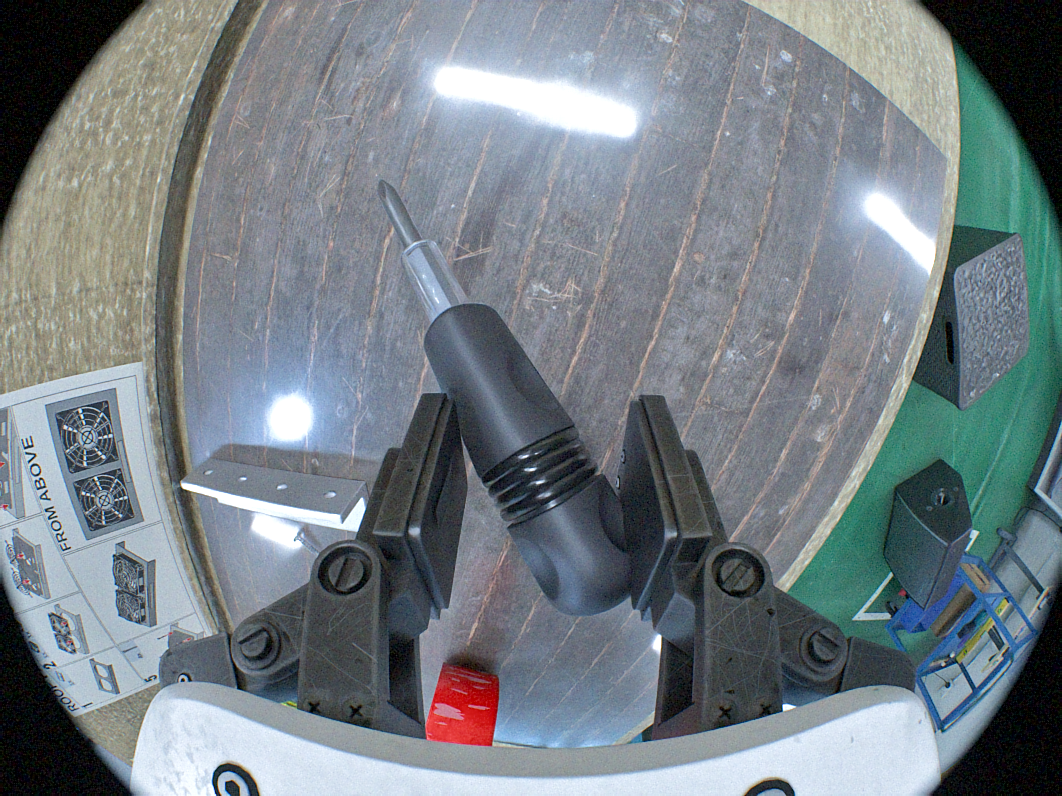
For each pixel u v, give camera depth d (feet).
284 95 0.539
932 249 0.542
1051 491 2.797
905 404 3.274
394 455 0.277
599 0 0.457
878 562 4.113
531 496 0.277
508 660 1.032
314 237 0.651
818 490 0.772
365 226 0.642
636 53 0.499
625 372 0.709
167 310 0.724
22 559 0.336
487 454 0.292
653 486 0.229
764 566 0.179
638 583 0.247
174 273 0.689
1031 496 3.585
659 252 0.631
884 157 0.493
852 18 0.363
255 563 0.989
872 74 0.421
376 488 0.252
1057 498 2.676
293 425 0.796
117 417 0.653
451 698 0.801
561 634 0.970
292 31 0.476
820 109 0.486
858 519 3.844
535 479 0.275
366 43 0.503
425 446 0.246
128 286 0.580
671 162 0.572
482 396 0.290
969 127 1.796
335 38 0.494
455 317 0.305
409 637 0.215
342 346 0.725
